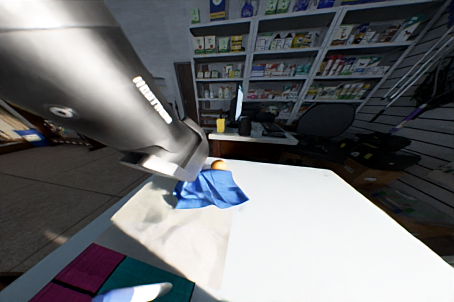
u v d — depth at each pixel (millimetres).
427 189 803
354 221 202
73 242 167
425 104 807
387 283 133
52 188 1041
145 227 182
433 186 781
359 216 211
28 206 863
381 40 1005
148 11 2062
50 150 1821
